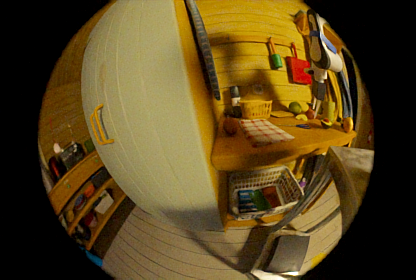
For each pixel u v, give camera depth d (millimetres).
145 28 84
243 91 575
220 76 559
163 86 145
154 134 192
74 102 372
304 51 265
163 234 571
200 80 228
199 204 288
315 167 477
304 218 355
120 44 99
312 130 226
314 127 239
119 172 348
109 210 565
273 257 144
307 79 355
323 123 194
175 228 650
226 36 397
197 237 556
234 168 270
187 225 492
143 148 219
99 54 102
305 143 181
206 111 259
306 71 193
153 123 181
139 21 68
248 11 221
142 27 81
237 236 507
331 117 205
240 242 444
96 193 481
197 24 147
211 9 269
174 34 97
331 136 145
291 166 734
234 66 510
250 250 343
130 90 157
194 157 197
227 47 452
